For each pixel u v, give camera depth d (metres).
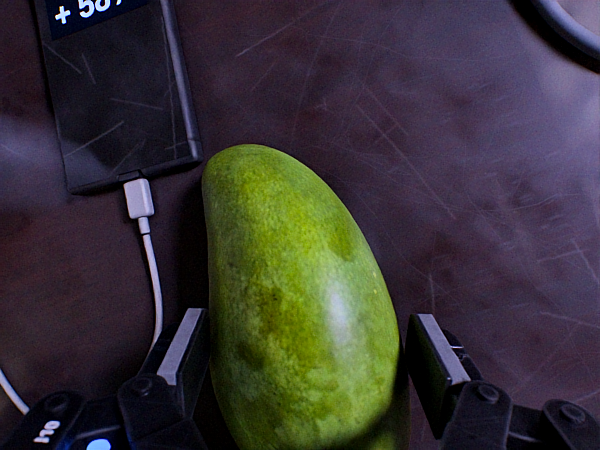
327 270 0.133
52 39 0.205
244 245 0.141
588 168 0.159
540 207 0.163
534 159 0.163
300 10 0.185
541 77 0.162
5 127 0.226
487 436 0.092
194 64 0.198
